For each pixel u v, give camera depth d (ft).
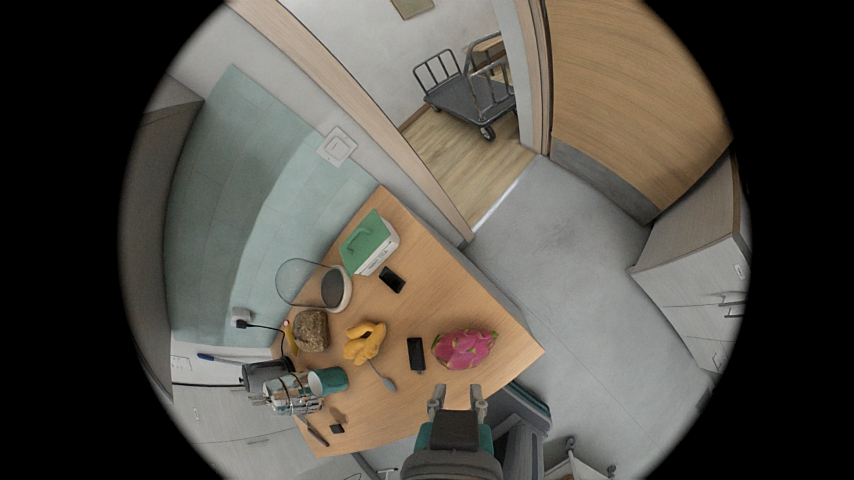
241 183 0.919
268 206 1.204
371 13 2.873
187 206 0.594
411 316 1.274
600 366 2.270
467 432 0.250
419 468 0.183
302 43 0.577
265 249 1.386
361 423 1.118
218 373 1.419
